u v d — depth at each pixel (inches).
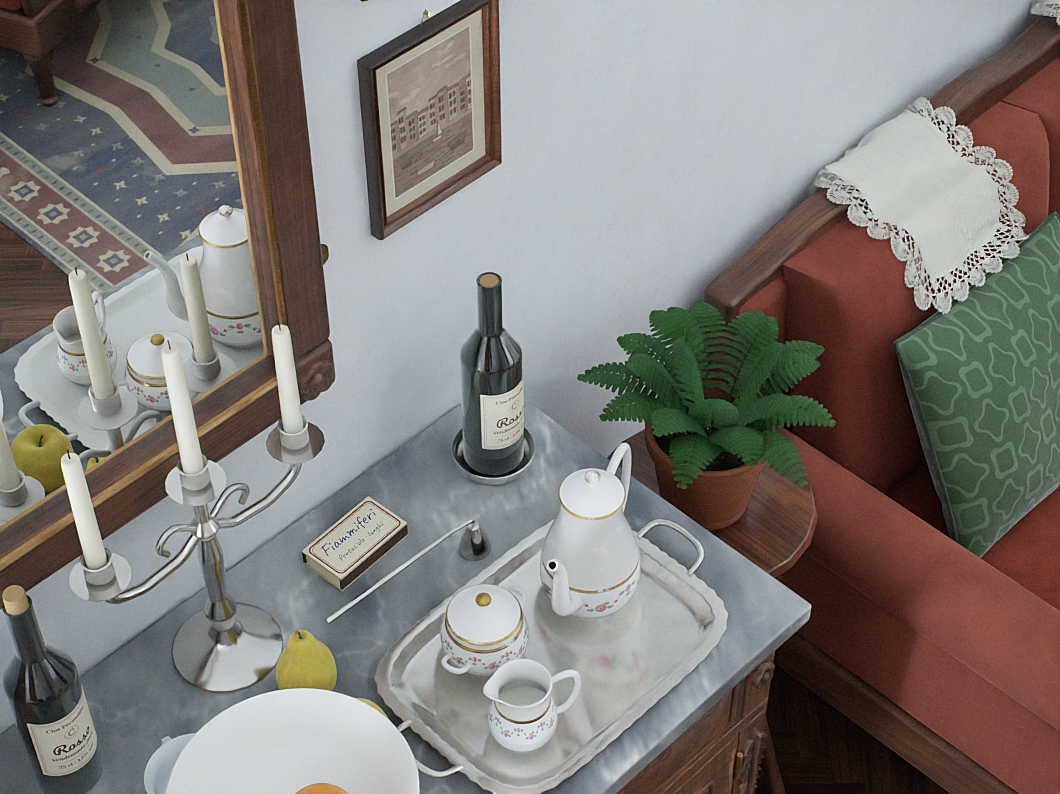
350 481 95.51
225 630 86.59
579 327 103.93
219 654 86.82
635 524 93.25
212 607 85.36
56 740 79.66
